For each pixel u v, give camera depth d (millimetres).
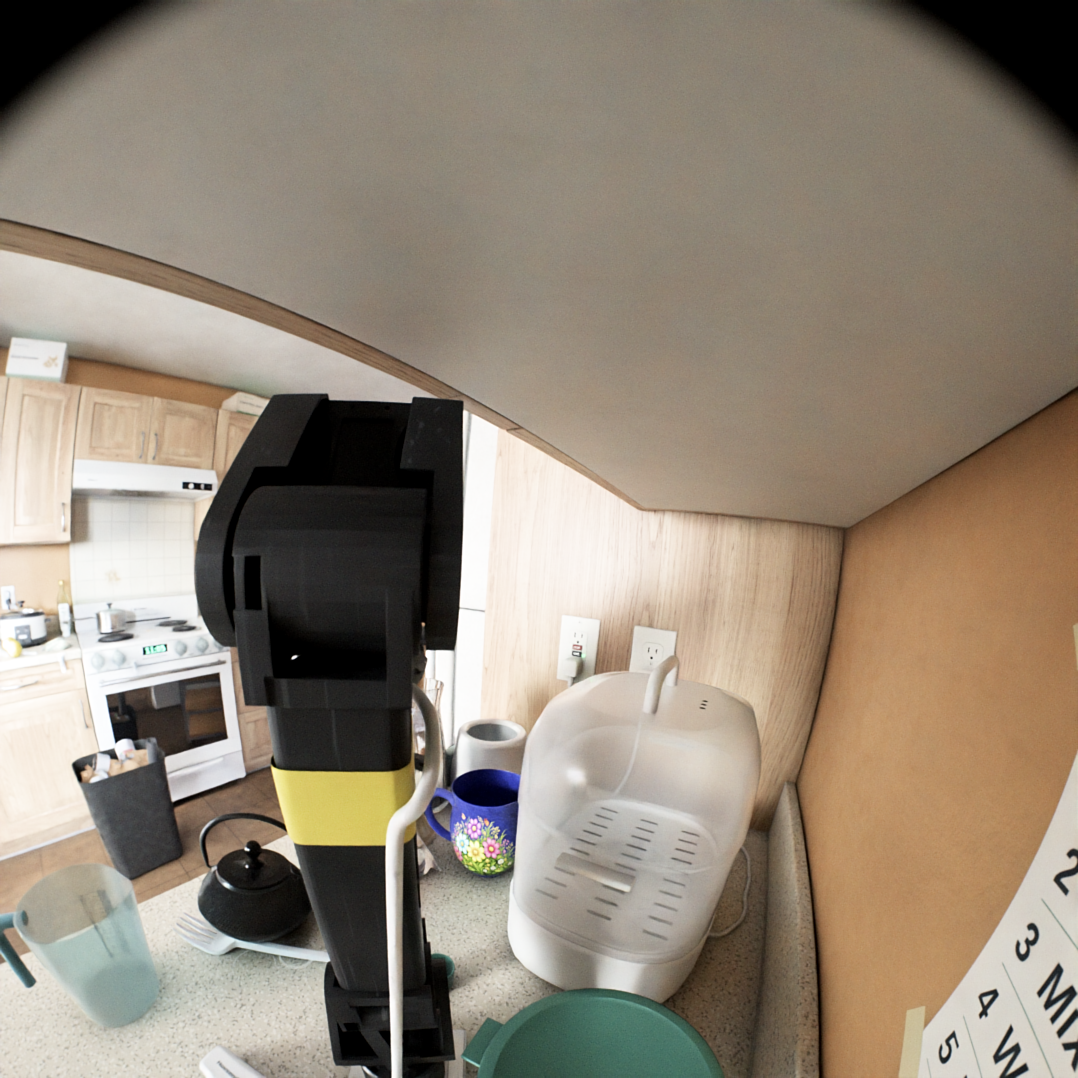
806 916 296
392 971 155
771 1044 218
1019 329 59
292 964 311
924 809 174
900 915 160
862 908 211
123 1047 168
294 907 335
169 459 1615
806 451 232
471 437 786
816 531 499
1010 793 103
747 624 571
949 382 102
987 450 135
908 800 197
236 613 107
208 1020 225
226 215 64
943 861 138
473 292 119
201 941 302
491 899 449
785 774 566
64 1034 149
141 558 1806
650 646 646
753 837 578
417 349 163
